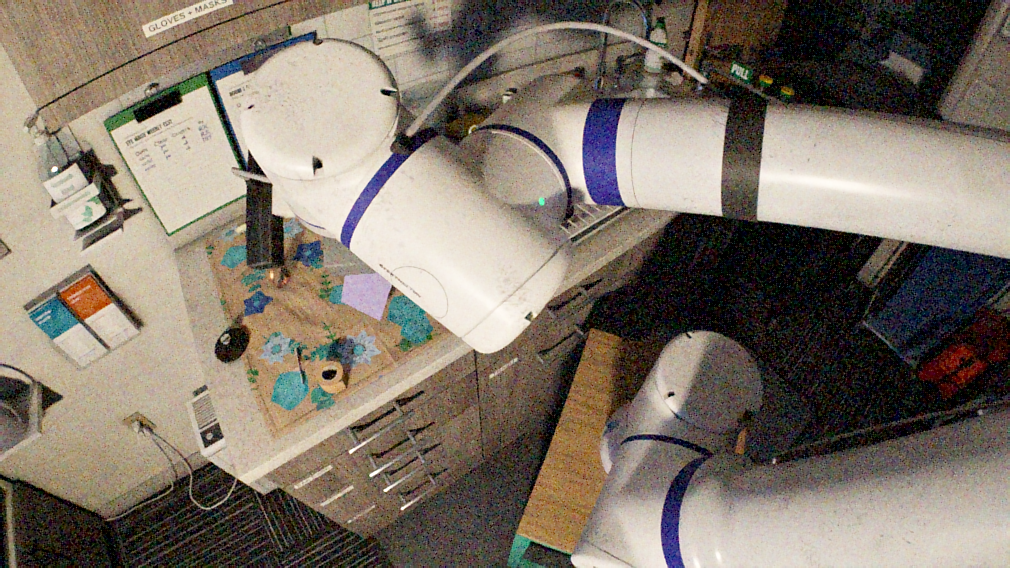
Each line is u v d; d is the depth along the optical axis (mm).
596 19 1278
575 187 326
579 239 873
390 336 746
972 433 189
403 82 1042
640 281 1211
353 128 238
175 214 841
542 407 1388
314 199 260
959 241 192
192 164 804
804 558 268
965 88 1158
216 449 1062
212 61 711
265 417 642
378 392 680
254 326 755
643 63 1527
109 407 1001
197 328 751
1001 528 144
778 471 337
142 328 958
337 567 1231
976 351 1289
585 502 701
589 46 1342
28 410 734
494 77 1183
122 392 1010
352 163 240
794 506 290
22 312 689
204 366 699
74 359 822
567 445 770
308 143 231
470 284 257
